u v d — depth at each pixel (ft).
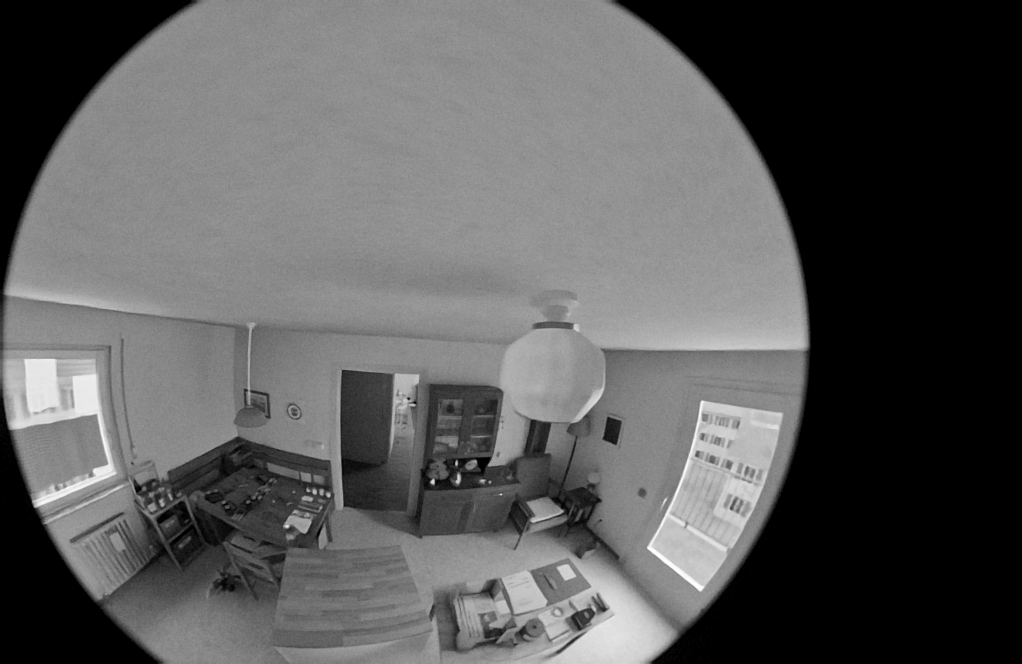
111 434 1.851
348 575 2.365
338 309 2.308
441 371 7.531
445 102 0.187
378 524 6.755
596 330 2.054
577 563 3.300
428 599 3.238
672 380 3.142
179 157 0.181
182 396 4.596
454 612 1.805
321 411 7.483
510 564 4.209
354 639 1.084
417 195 0.456
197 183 0.277
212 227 0.491
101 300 1.079
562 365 0.841
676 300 0.590
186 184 0.263
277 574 2.596
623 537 2.947
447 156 0.312
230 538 3.904
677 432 2.606
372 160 0.335
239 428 7.440
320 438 7.453
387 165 0.351
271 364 7.523
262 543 3.393
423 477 6.724
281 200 0.442
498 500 5.904
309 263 0.946
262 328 6.844
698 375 2.258
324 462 7.264
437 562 4.765
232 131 0.185
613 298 0.889
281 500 4.732
